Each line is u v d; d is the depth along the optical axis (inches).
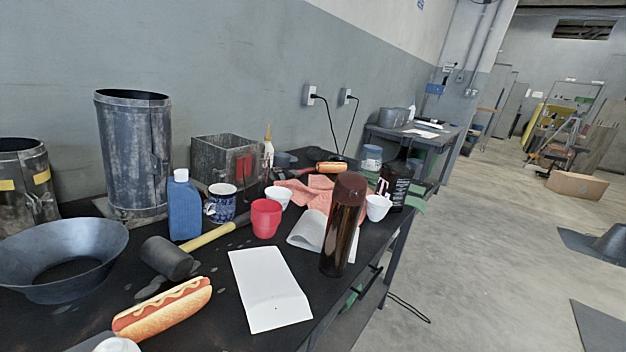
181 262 20.70
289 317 19.64
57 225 21.33
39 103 24.95
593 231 123.67
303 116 59.32
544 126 275.13
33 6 22.75
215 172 34.95
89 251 21.82
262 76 45.72
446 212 118.85
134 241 24.84
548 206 145.79
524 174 203.77
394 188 36.07
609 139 196.65
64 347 15.75
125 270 21.57
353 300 52.31
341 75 66.54
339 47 61.68
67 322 17.10
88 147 29.11
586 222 132.56
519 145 338.67
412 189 47.46
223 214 28.92
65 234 21.50
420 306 65.62
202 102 38.24
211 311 19.28
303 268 24.82
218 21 36.16
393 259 57.93
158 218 28.26
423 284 73.10
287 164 48.61
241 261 24.04
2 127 23.62
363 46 70.61
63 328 16.73
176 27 32.19
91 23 25.99
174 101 34.95
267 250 25.93
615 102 248.43
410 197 43.66
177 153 37.76
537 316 68.59
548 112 313.20
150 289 20.25
